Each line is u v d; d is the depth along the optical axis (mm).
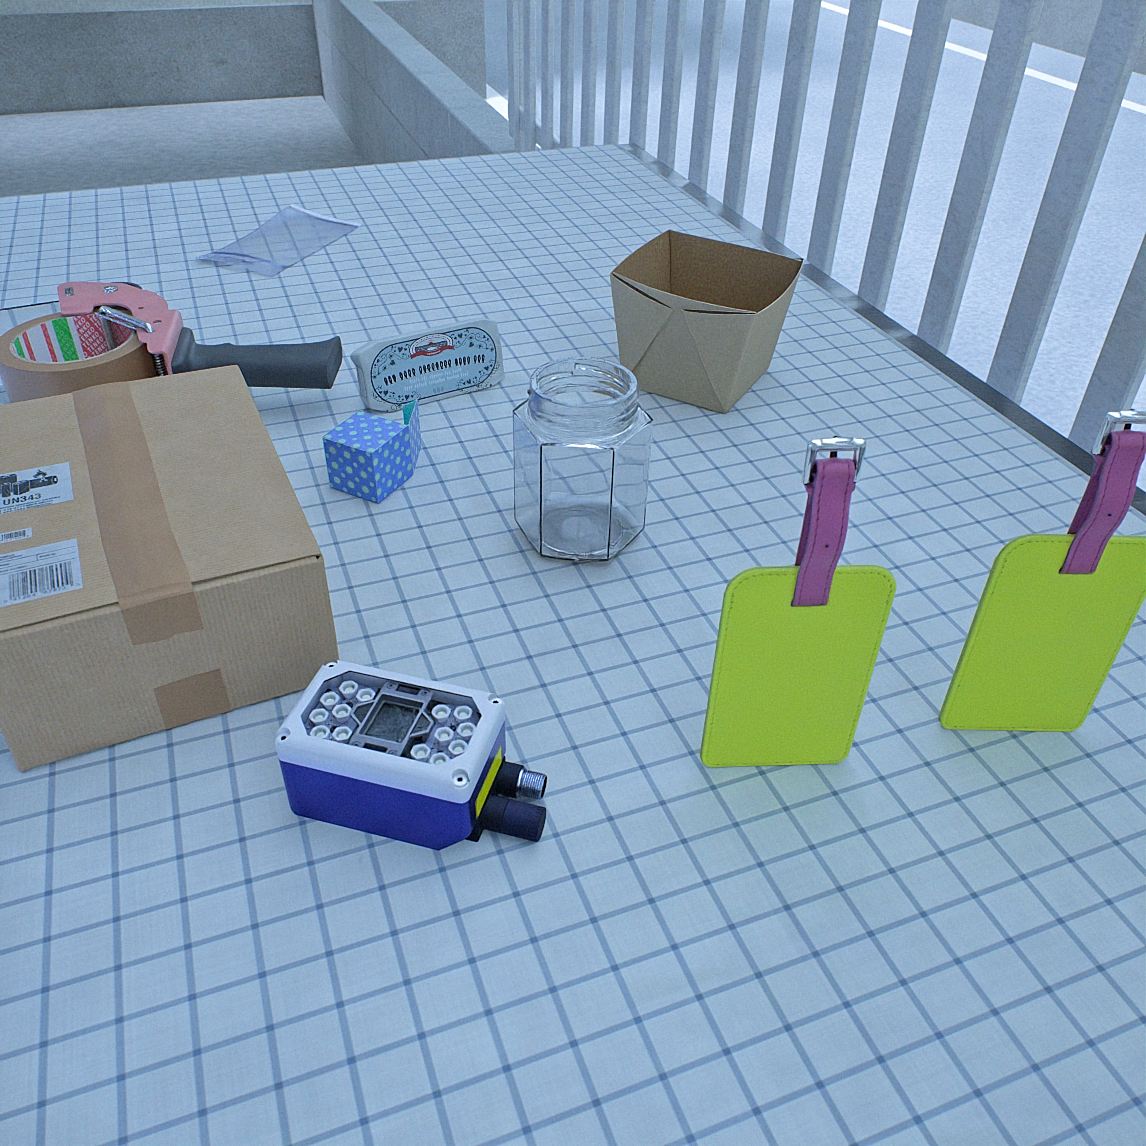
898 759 472
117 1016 366
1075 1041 367
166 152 3991
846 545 605
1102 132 776
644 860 424
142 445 523
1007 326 908
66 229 989
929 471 673
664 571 581
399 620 542
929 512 634
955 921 405
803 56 1119
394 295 881
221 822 435
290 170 3845
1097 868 426
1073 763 472
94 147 4022
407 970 383
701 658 523
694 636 537
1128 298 782
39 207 1036
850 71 1046
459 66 4909
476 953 389
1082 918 407
